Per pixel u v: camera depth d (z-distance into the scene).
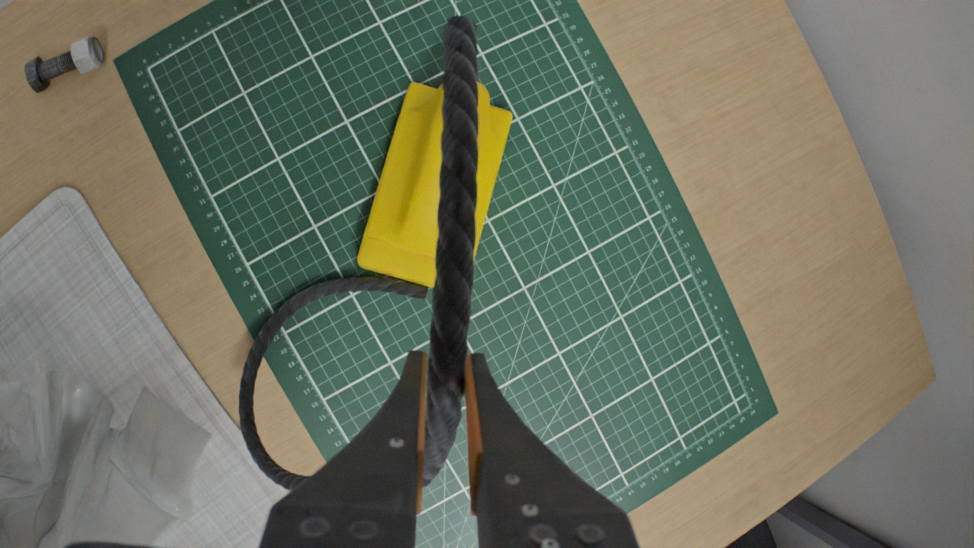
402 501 0.102
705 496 0.448
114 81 0.381
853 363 0.461
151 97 0.383
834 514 0.858
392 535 0.095
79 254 0.381
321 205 0.401
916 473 0.608
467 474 0.421
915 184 0.443
